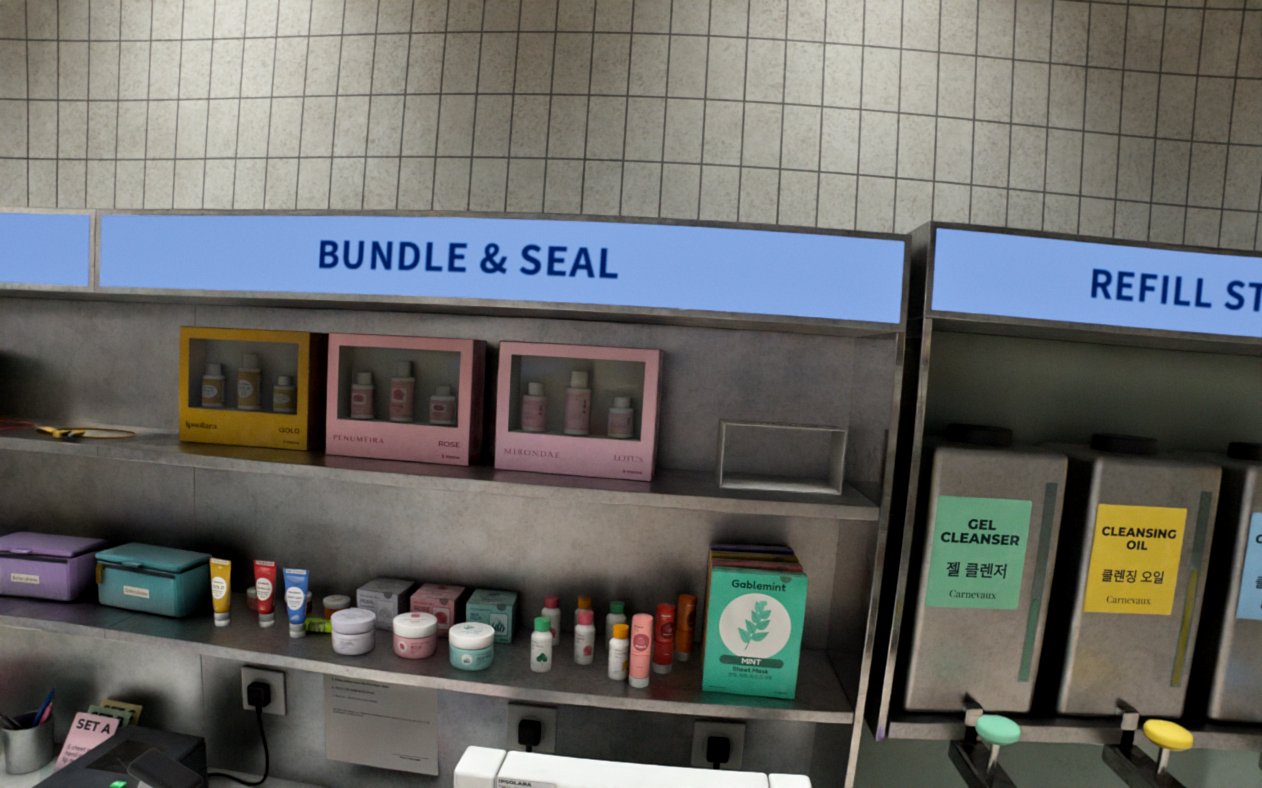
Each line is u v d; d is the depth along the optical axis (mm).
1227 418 1027
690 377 1079
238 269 888
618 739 1136
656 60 1063
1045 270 822
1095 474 871
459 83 1086
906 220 1059
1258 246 1023
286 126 1110
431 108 1092
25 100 1137
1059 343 1037
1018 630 890
